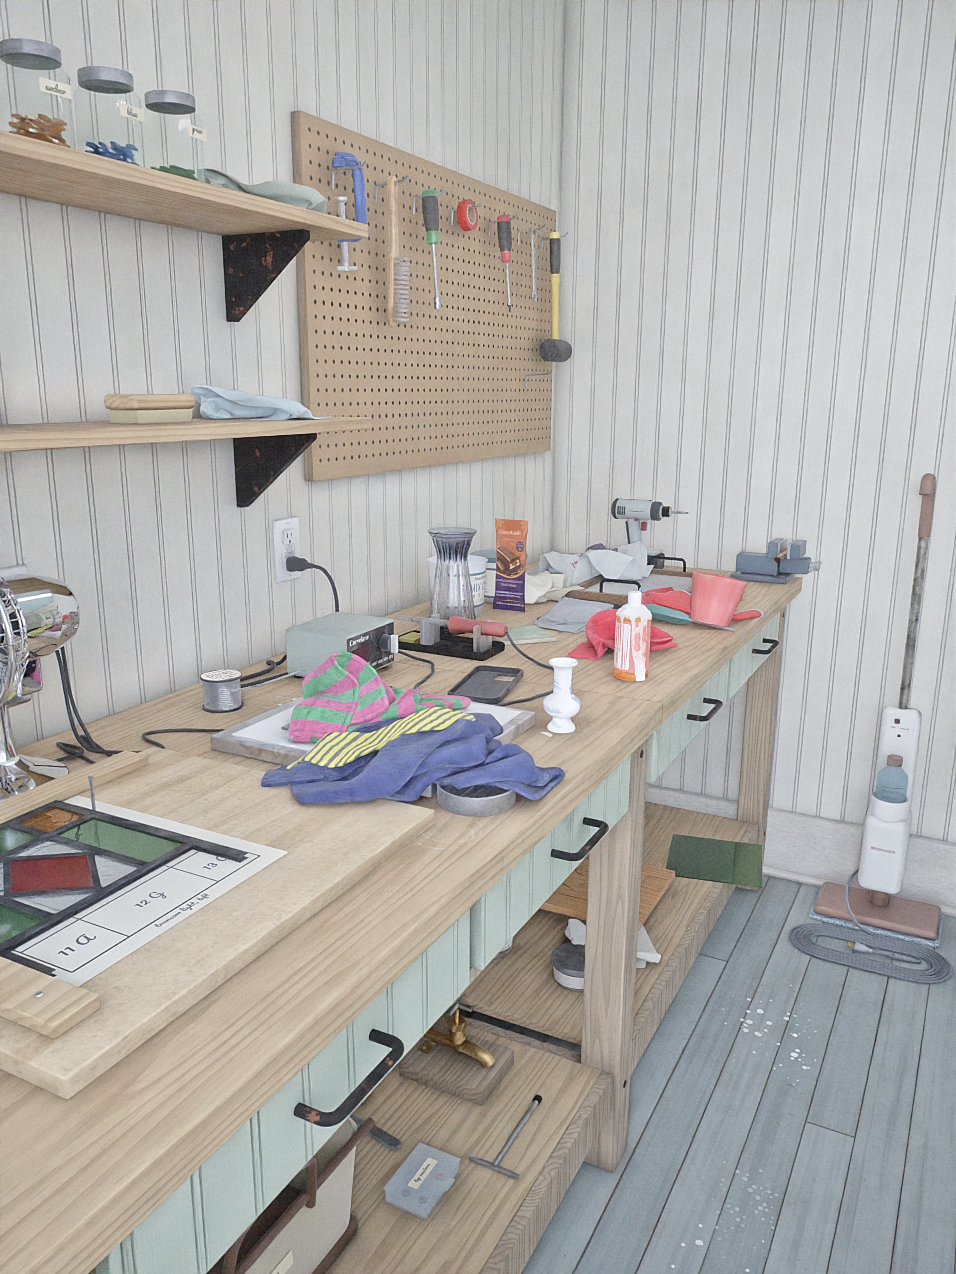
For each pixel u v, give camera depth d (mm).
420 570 2259
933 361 2357
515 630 1947
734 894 2696
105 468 1428
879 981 2304
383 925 894
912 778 2496
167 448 1530
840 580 2567
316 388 1805
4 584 1108
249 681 1629
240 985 803
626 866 1586
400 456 2085
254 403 1501
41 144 1050
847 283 2405
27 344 1291
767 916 2585
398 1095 1634
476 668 1664
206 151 1525
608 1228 1622
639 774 1572
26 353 1291
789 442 2550
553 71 2546
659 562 2611
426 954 984
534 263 2440
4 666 1147
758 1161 1764
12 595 1103
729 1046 2073
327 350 1820
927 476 2238
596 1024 1681
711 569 2661
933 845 2589
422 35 2003
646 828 2630
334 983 806
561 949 1973
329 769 1179
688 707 1788
